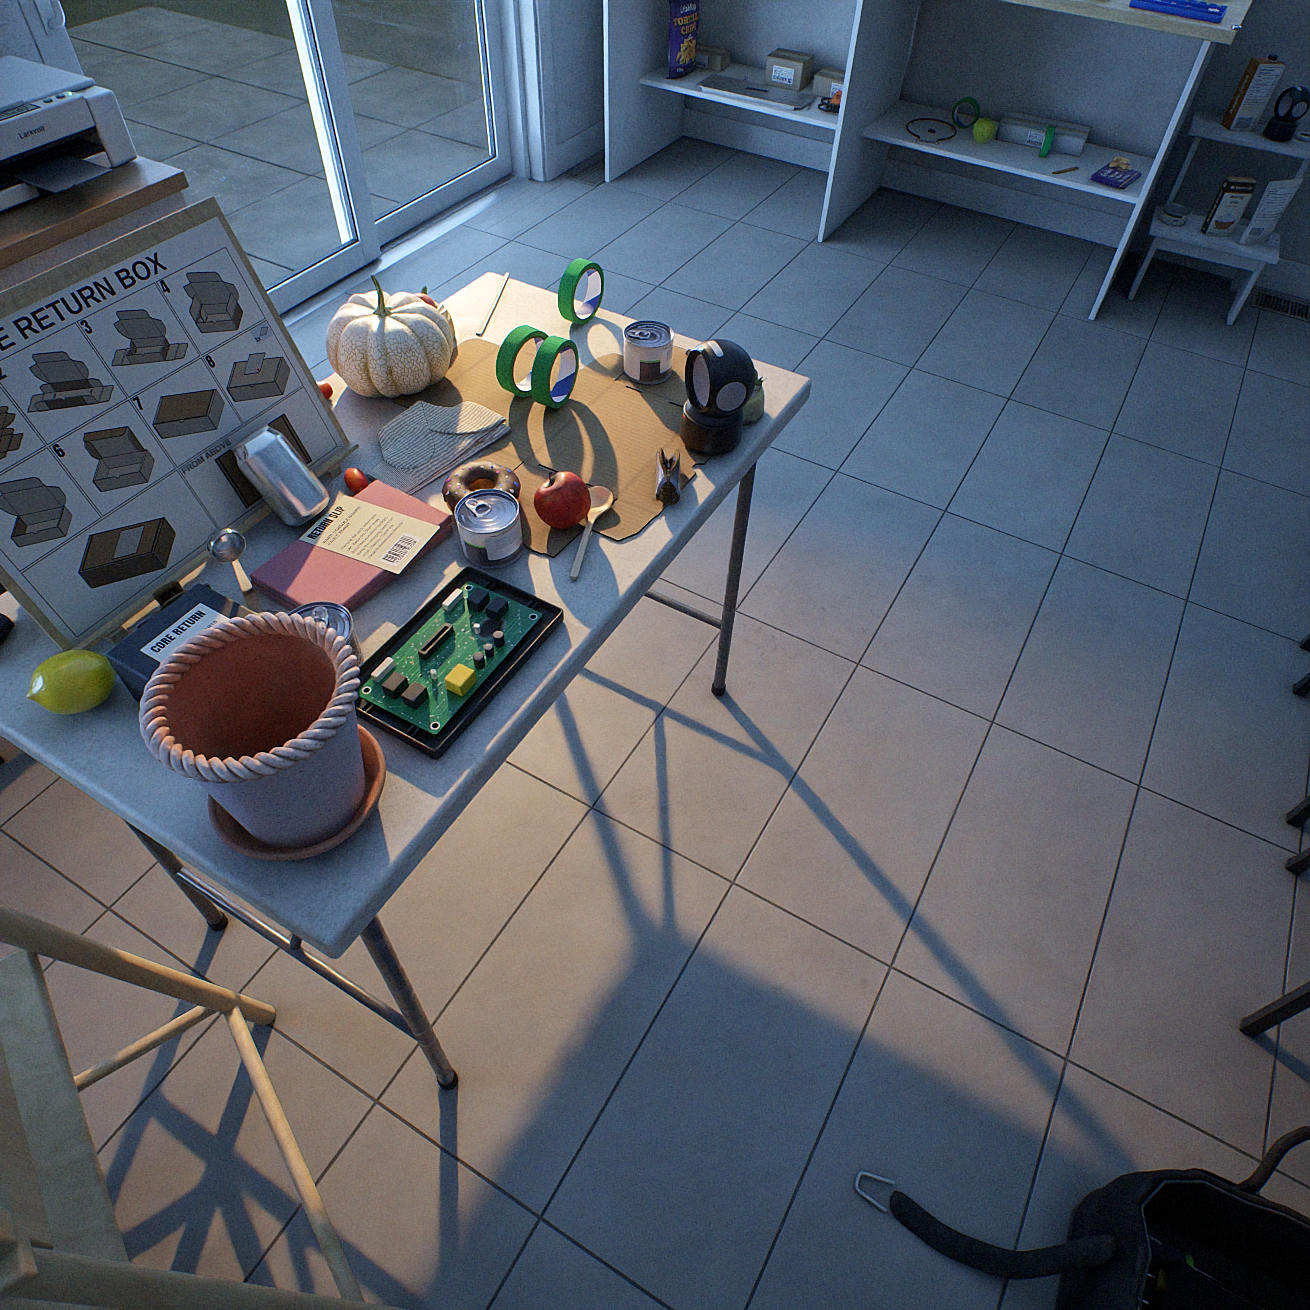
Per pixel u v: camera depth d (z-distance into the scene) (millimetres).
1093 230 3376
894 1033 1463
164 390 1000
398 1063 1406
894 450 2491
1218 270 3253
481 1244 1253
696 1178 1317
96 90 1666
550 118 3422
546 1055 1422
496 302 1483
